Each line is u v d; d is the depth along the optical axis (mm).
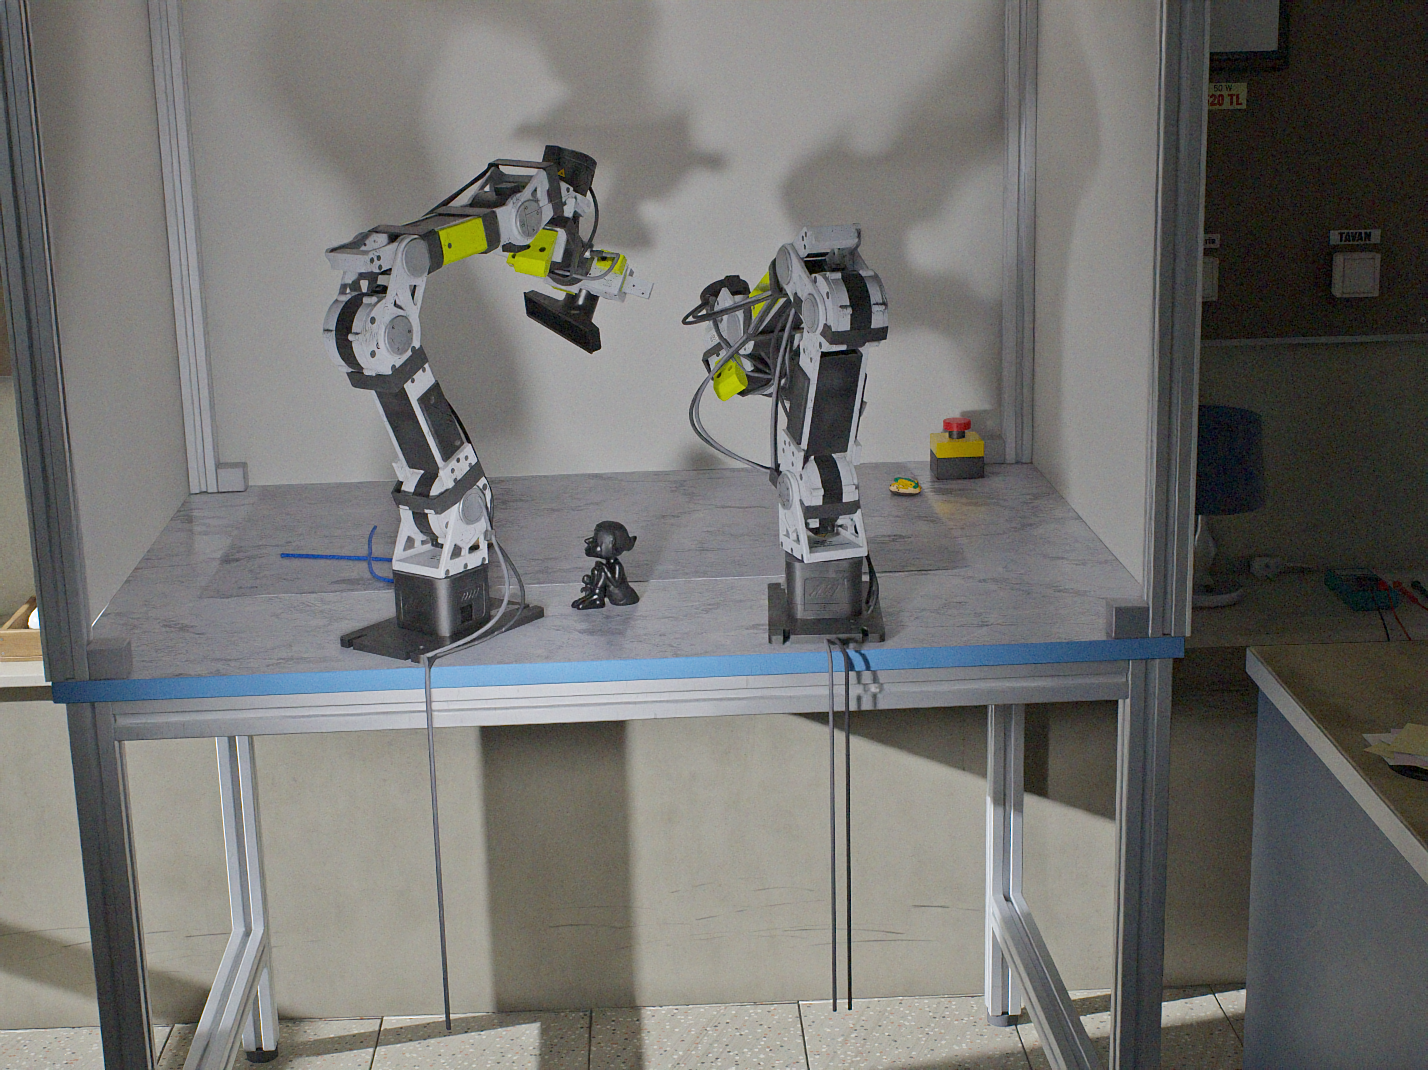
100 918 2417
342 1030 3469
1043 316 3096
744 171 3124
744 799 3438
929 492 3058
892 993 3532
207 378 3117
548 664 2361
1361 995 1984
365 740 3391
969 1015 3468
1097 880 3493
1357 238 3512
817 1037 3410
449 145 3092
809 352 2373
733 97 3097
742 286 2652
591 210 3126
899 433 3235
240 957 3244
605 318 3167
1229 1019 3434
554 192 2473
